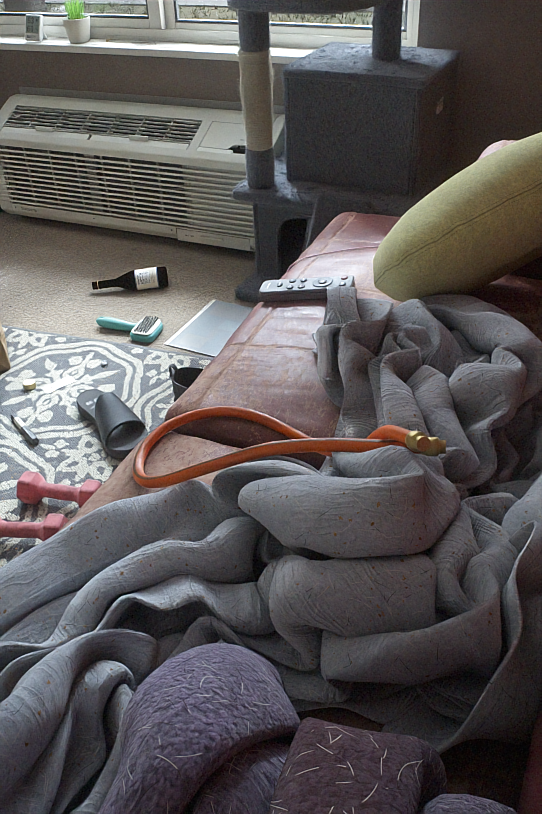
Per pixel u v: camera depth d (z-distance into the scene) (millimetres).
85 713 595
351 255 1406
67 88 2606
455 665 594
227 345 1226
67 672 595
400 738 451
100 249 2531
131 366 1937
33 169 2550
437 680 640
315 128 1941
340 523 649
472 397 896
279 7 1628
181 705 432
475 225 1056
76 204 2563
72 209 2582
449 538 673
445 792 460
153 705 441
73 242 2586
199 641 672
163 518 831
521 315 1206
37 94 2665
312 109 1917
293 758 428
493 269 1115
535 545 647
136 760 412
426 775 444
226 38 2364
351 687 648
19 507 1534
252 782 418
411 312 1042
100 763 590
